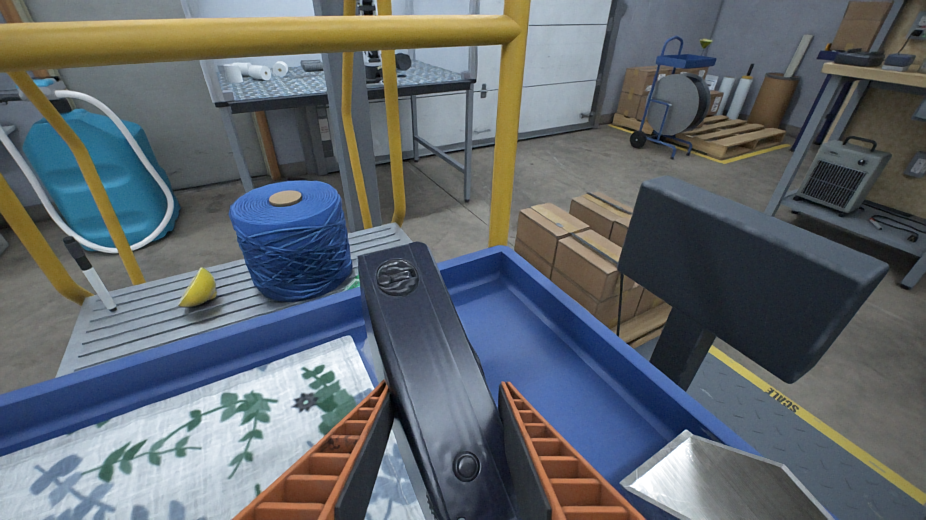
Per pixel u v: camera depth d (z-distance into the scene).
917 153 1.944
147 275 1.840
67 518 0.213
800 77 3.609
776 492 0.190
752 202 2.605
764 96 3.781
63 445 0.247
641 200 0.457
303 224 0.549
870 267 0.309
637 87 3.811
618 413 0.275
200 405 0.274
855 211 2.088
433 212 2.415
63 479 0.230
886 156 1.874
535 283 0.357
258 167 2.804
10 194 0.509
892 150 2.053
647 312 1.492
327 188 0.630
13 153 1.644
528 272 0.364
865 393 1.332
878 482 1.015
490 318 0.355
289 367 0.304
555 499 0.084
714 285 0.405
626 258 0.500
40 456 0.241
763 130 3.651
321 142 2.765
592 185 2.797
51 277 0.573
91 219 1.916
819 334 0.332
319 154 2.800
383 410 0.136
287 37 0.275
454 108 3.162
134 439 0.252
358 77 1.121
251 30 0.264
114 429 0.258
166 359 0.277
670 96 3.190
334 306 0.327
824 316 0.326
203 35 0.253
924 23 1.809
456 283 0.386
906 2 1.869
